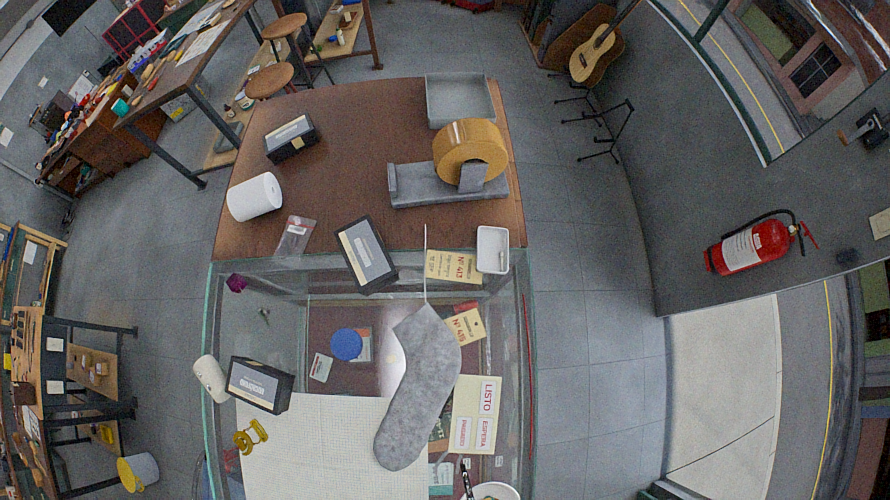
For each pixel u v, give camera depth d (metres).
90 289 1.458
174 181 1.600
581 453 1.217
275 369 0.393
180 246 1.483
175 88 0.718
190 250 1.473
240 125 1.401
